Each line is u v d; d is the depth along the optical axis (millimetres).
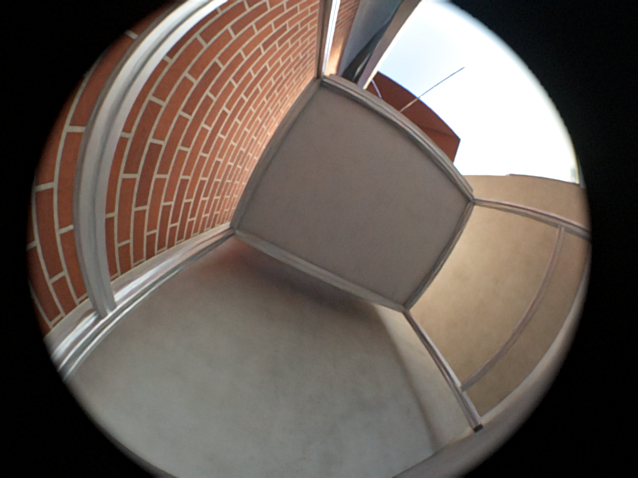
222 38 153
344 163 553
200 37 105
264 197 589
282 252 626
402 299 750
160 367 190
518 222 420
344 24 438
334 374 410
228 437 134
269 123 853
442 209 603
